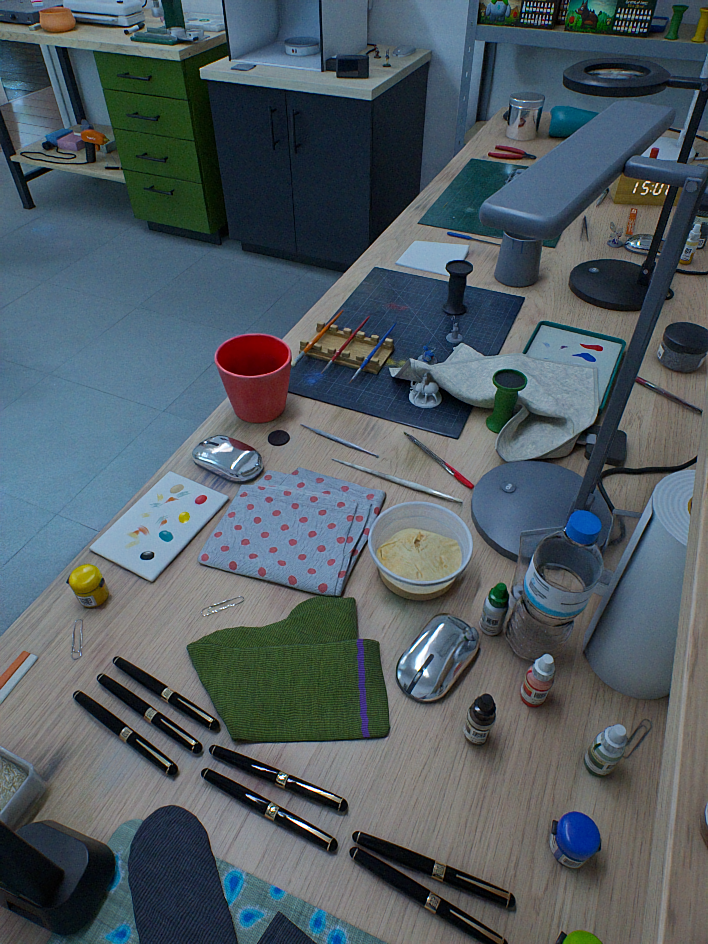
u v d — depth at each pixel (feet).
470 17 7.110
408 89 8.128
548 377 3.237
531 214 1.429
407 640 2.251
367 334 3.596
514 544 2.470
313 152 7.948
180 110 8.352
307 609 2.329
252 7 8.104
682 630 1.059
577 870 1.752
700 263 4.166
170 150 8.817
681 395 3.205
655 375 3.323
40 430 6.825
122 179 9.546
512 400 2.897
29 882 1.514
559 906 1.694
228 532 2.568
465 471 2.839
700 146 5.677
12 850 1.429
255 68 7.773
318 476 2.809
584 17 6.732
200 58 8.195
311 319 3.728
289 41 8.159
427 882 1.735
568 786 1.905
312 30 8.544
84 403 7.141
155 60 8.045
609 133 1.799
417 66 8.091
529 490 2.648
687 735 0.901
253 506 2.669
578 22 6.781
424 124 9.043
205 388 7.315
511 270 3.909
